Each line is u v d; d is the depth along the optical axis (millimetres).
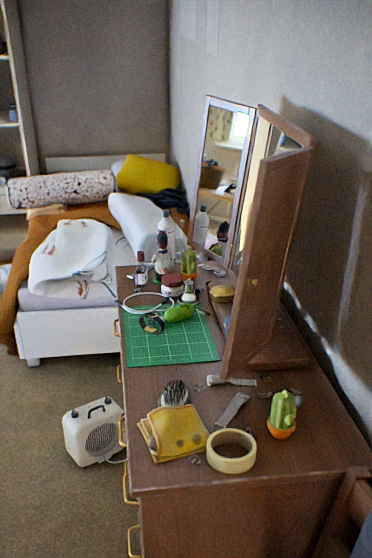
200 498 1014
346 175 1116
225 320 1350
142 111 4077
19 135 4044
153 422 1088
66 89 3942
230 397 1186
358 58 1028
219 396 1189
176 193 3498
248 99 1832
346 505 989
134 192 3563
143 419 1112
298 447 1052
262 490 1021
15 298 2546
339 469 1002
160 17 3769
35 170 3968
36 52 3798
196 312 1501
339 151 1142
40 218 3292
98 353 2936
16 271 2631
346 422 1112
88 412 2117
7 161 3924
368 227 1036
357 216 1080
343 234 1151
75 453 2155
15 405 2568
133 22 3767
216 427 1104
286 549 1124
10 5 3361
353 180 1086
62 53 3819
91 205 3447
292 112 1411
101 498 2084
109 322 2630
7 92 3884
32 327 2598
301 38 1311
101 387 2679
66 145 4145
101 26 3759
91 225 2768
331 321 1250
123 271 1739
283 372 1262
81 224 2797
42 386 2692
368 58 990
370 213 1024
